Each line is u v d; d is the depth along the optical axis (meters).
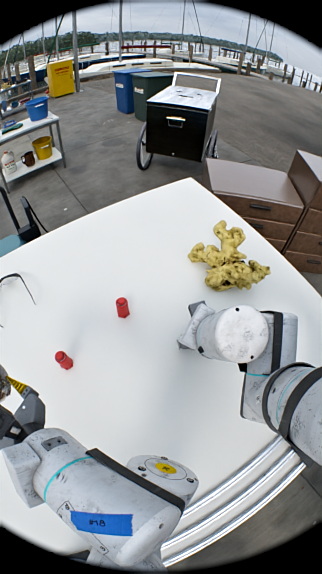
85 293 0.876
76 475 0.198
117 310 0.804
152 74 2.984
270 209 1.429
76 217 2.258
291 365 0.354
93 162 2.834
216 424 0.651
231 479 0.537
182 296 0.885
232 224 1.101
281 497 1.033
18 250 0.976
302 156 1.396
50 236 1.022
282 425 0.237
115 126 3.537
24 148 3.197
